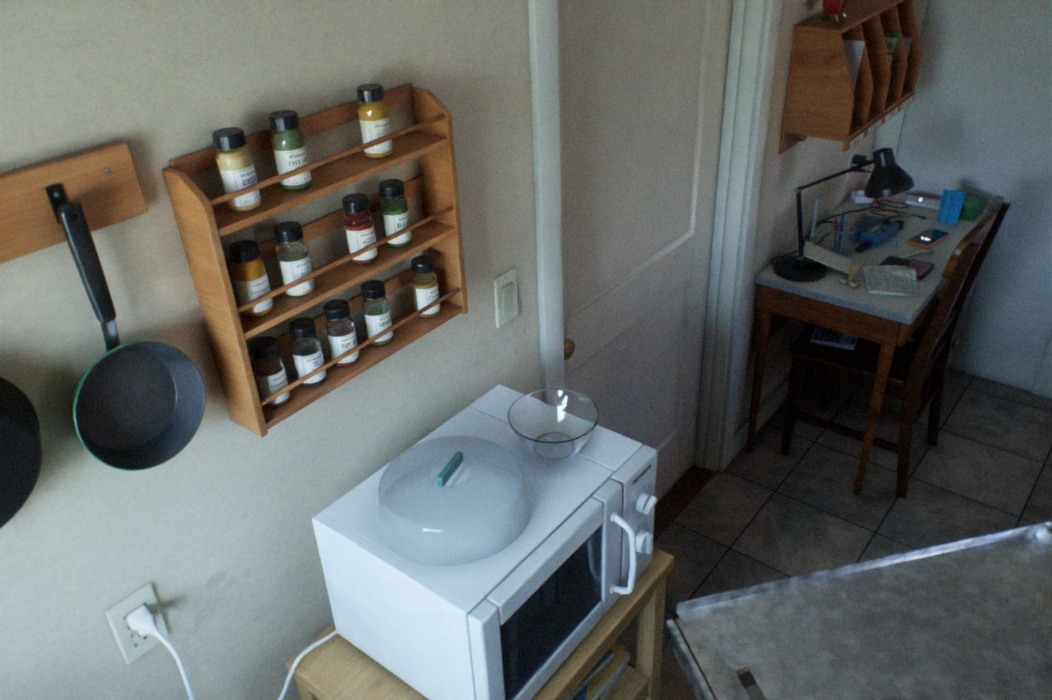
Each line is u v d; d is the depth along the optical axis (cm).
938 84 322.0
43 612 117.0
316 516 141.0
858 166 259.3
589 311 224.4
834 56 247.7
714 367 294.1
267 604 150.2
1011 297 338.7
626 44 203.0
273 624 153.0
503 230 171.1
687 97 233.8
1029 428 330.0
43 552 114.3
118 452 114.1
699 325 283.9
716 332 287.1
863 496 301.3
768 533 287.8
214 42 111.5
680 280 262.2
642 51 209.4
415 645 136.8
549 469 148.6
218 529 136.4
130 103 105.4
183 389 119.2
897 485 298.8
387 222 138.7
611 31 196.7
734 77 243.5
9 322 102.0
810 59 252.2
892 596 147.4
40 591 115.7
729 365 291.9
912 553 153.5
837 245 299.4
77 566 118.8
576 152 200.1
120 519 121.8
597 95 199.9
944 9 310.6
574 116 195.2
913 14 284.3
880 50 267.3
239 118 117.5
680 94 230.3
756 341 301.0
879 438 297.0
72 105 100.3
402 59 137.2
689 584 270.3
